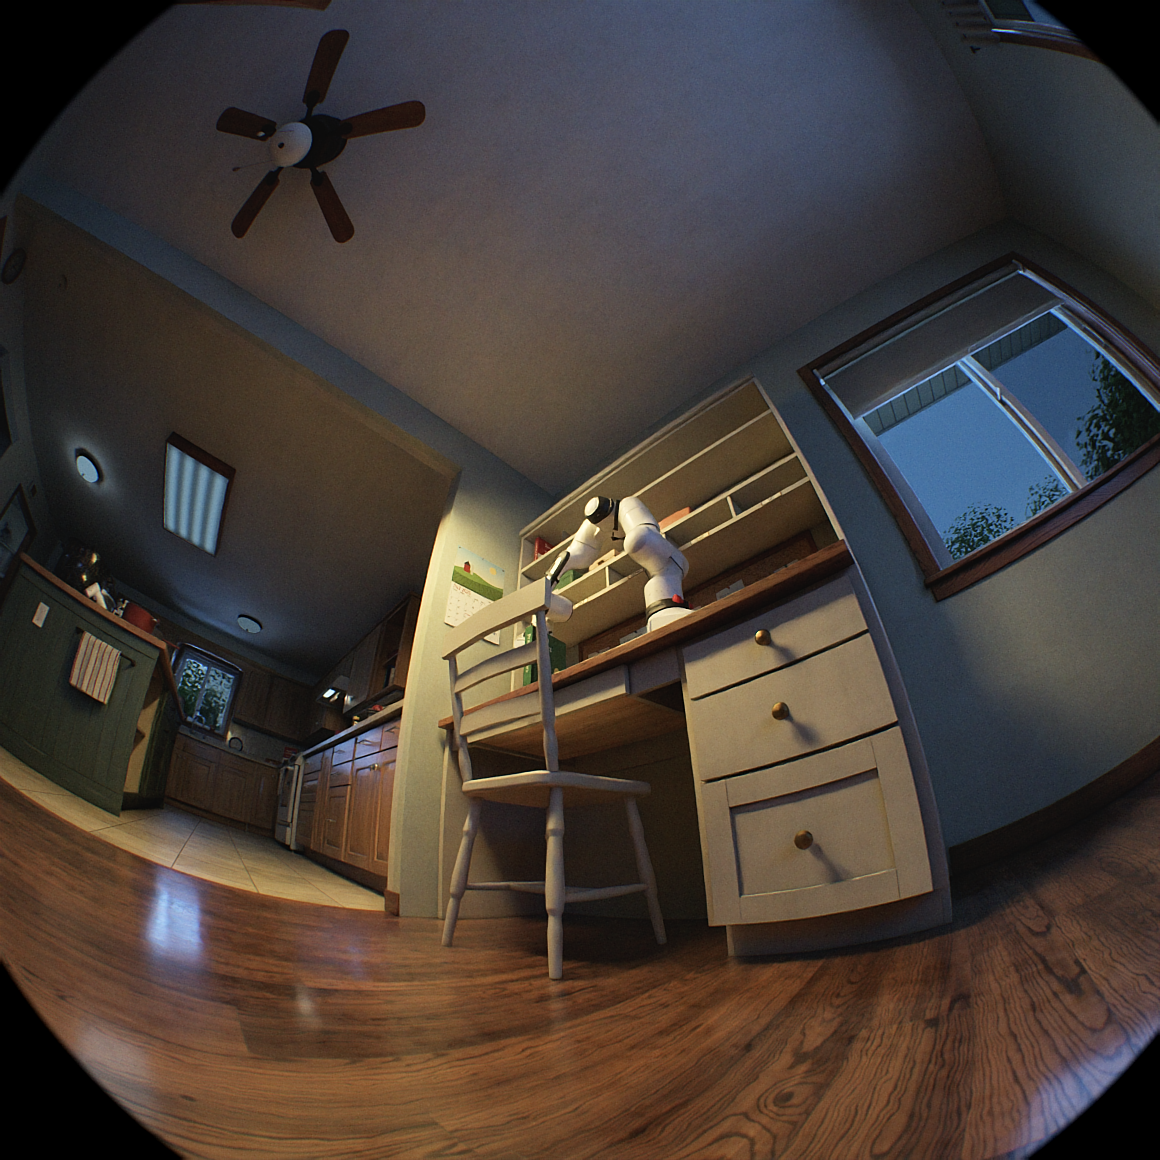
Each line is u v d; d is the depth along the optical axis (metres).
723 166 1.273
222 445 2.174
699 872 1.201
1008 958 0.203
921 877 0.443
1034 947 0.186
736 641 0.893
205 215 0.971
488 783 0.952
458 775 1.468
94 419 1.569
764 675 0.836
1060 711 0.659
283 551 3.144
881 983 0.315
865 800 0.579
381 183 1.205
